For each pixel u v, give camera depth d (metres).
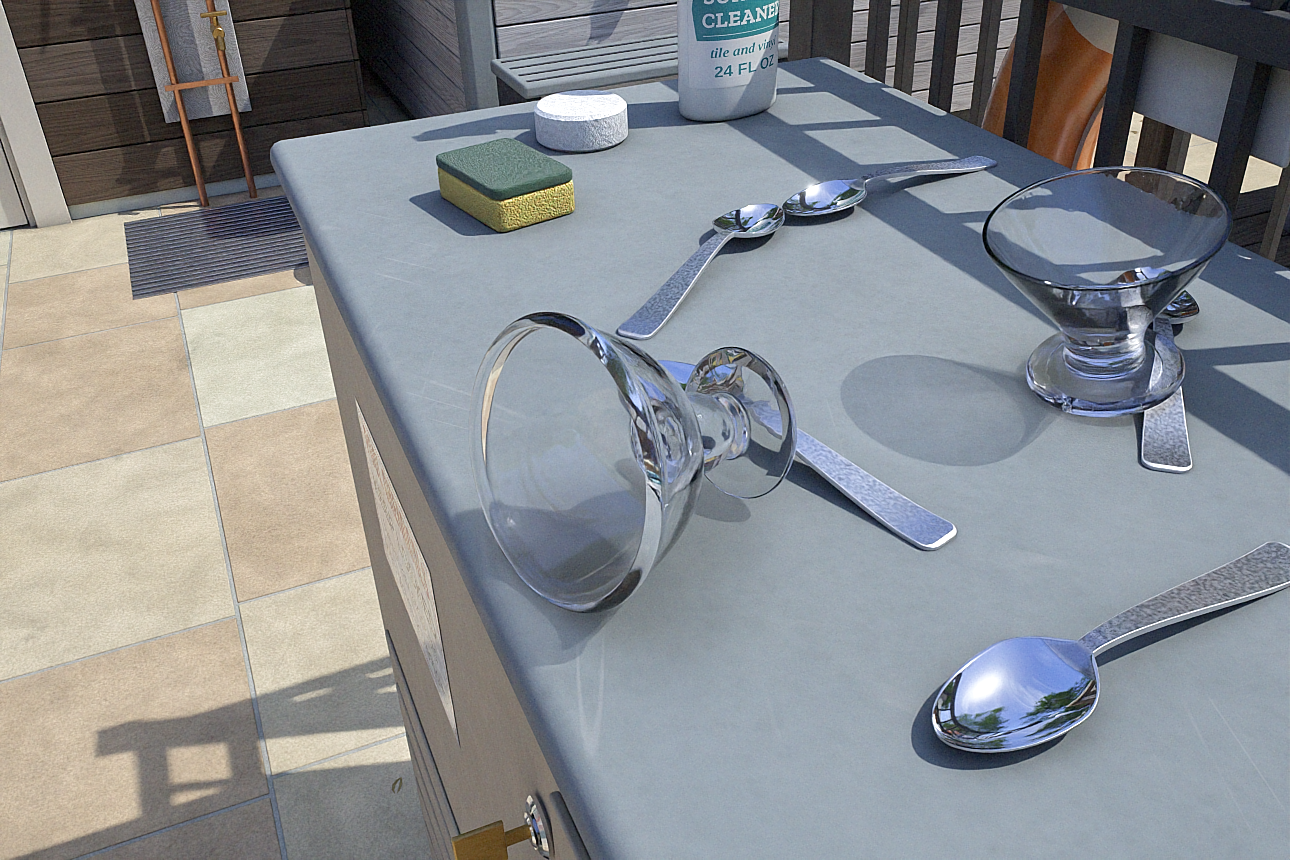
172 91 3.289
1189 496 0.522
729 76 0.965
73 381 2.572
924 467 0.547
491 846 0.529
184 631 1.871
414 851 1.499
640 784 0.394
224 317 2.817
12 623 1.898
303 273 3.019
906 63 1.292
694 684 0.433
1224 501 0.518
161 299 2.913
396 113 4.152
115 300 2.916
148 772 1.624
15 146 3.209
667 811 0.384
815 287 0.713
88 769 1.632
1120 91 0.860
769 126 0.974
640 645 0.451
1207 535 0.498
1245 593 0.456
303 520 2.111
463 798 0.883
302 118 3.501
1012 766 0.396
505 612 0.472
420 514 0.704
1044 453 0.554
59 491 2.213
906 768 0.397
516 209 0.794
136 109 3.291
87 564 2.022
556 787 0.490
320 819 1.547
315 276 0.991
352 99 3.517
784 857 0.368
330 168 0.920
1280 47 0.724
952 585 0.476
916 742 0.406
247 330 2.755
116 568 2.010
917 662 0.439
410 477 0.706
